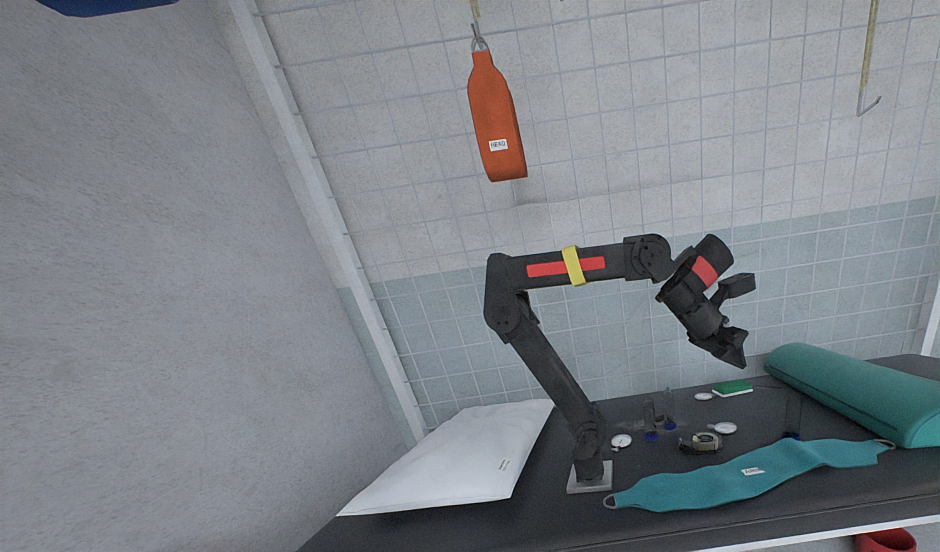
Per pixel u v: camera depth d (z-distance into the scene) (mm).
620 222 1009
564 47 844
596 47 847
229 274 733
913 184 1012
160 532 562
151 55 652
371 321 1006
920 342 1146
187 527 597
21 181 474
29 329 462
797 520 483
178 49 701
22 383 450
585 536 481
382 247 1000
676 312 480
